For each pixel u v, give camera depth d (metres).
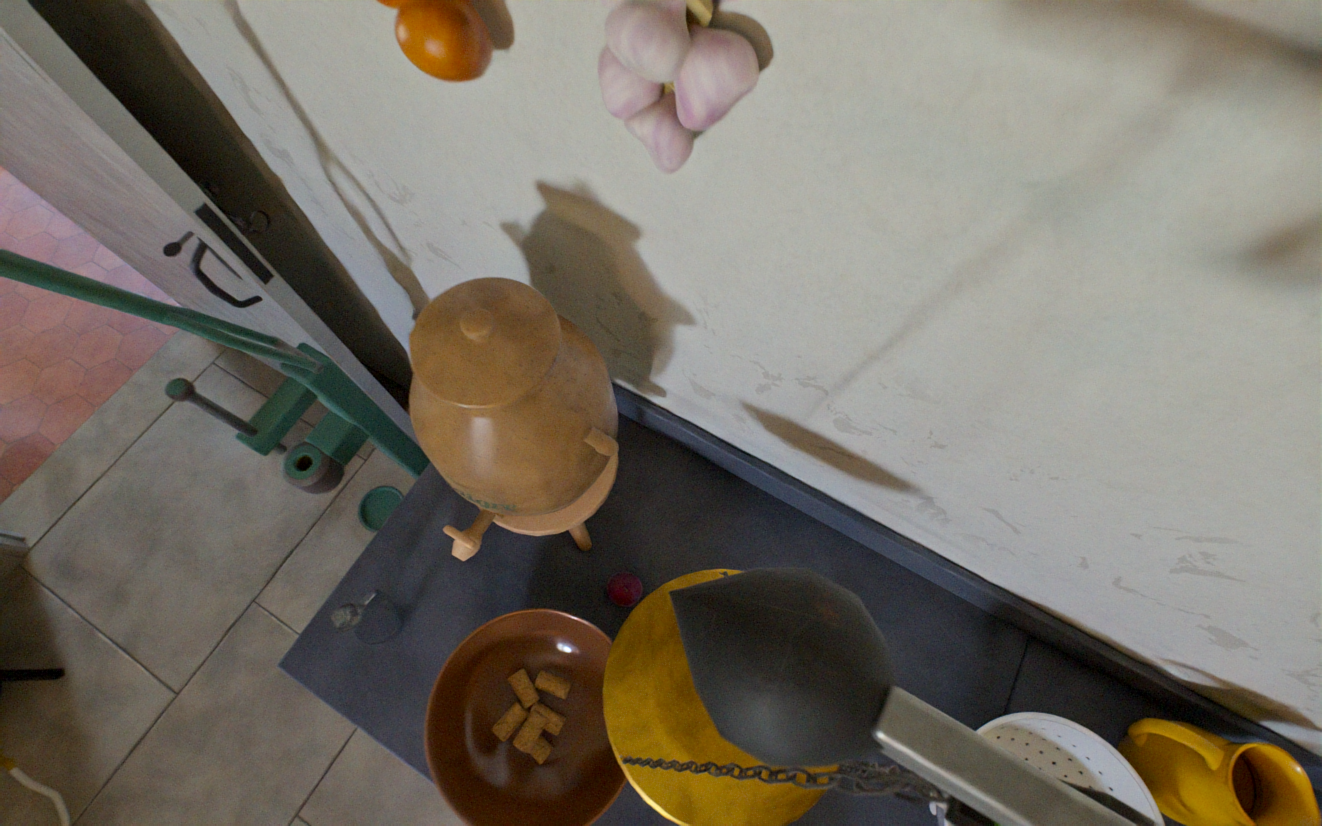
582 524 0.775
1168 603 0.593
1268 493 0.409
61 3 0.809
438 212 0.732
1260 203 0.271
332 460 0.942
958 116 0.311
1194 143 0.266
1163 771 0.670
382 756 1.506
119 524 1.745
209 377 1.938
